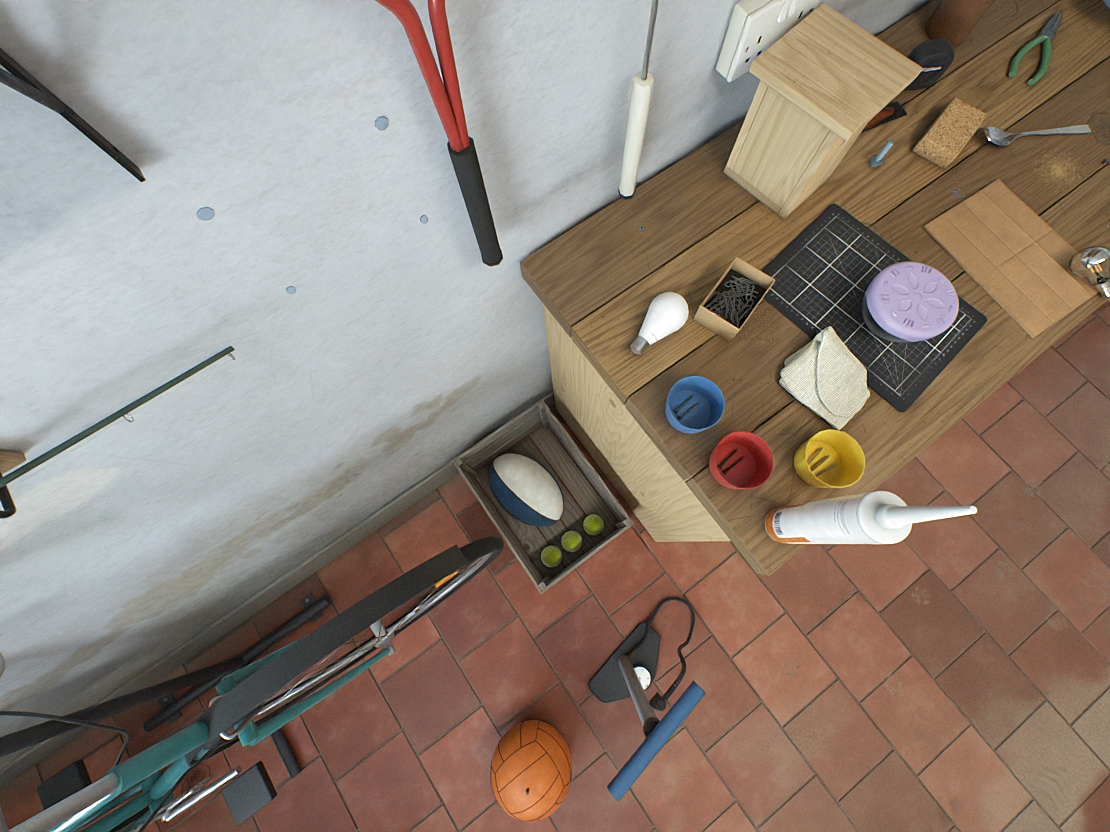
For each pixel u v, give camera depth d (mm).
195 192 390
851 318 705
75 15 276
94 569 752
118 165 345
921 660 1385
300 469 892
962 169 775
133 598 911
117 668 1157
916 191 765
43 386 448
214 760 1338
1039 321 699
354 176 466
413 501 1487
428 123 467
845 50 603
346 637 739
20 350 410
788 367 670
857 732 1339
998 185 761
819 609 1424
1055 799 1294
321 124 408
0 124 294
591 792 1308
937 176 772
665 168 811
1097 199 757
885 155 784
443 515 1507
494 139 533
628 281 728
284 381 657
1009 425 1564
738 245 742
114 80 308
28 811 1311
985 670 1377
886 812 1290
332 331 633
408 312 701
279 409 699
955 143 753
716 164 782
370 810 1303
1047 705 1353
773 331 704
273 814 1303
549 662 1396
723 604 1430
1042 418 1569
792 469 650
